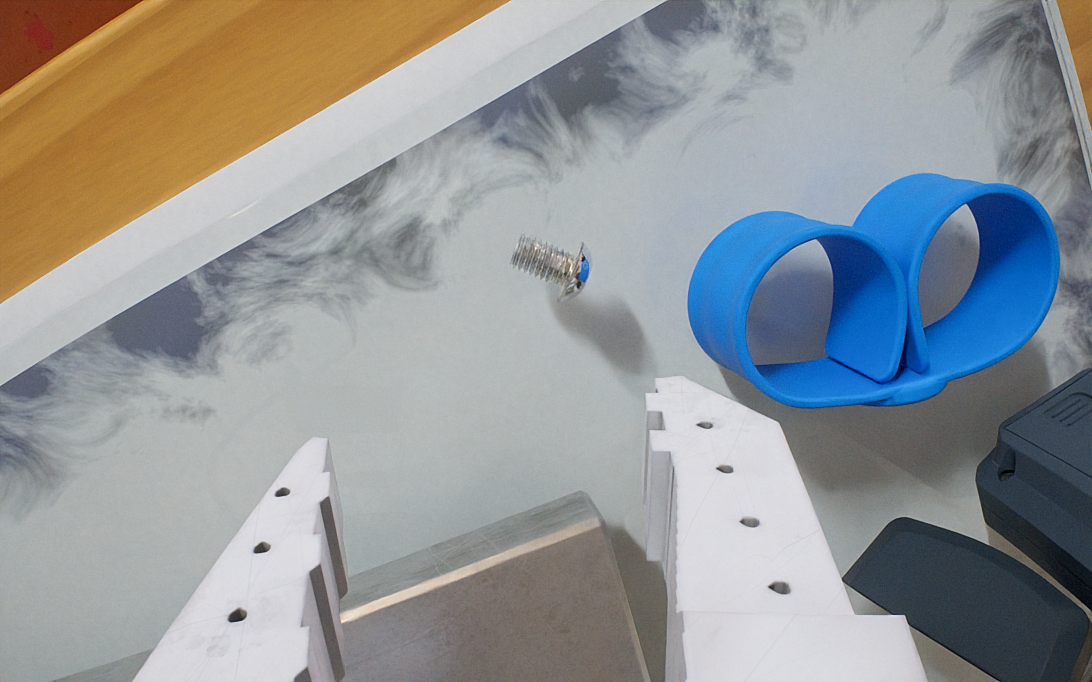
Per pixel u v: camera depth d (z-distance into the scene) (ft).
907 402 0.574
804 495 0.299
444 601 0.582
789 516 0.289
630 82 0.553
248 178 0.551
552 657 0.617
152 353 0.539
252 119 0.544
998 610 0.594
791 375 0.609
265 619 0.261
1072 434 0.639
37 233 0.536
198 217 0.551
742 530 0.282
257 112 0.543
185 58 0.524
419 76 0.554
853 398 0.566
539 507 0.626
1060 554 0.598
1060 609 0.565
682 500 0.299
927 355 0.569
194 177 0.547
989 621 0.594
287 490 0.326
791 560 0.268
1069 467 0.611
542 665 0.617
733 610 0.248
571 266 0.551
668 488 0.336
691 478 0.311
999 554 0.622
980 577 0.614
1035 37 0.608
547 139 0.552
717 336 0.569
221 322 0.543
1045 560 0.626
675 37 0.550
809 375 0.609
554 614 0.606
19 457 0.540
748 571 0.263
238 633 0.256
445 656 0.596
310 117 0.547
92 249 0.543
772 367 0.628
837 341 0.625
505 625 0.599
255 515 0.311
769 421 0.348
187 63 0.525
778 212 0.596
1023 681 0.556
